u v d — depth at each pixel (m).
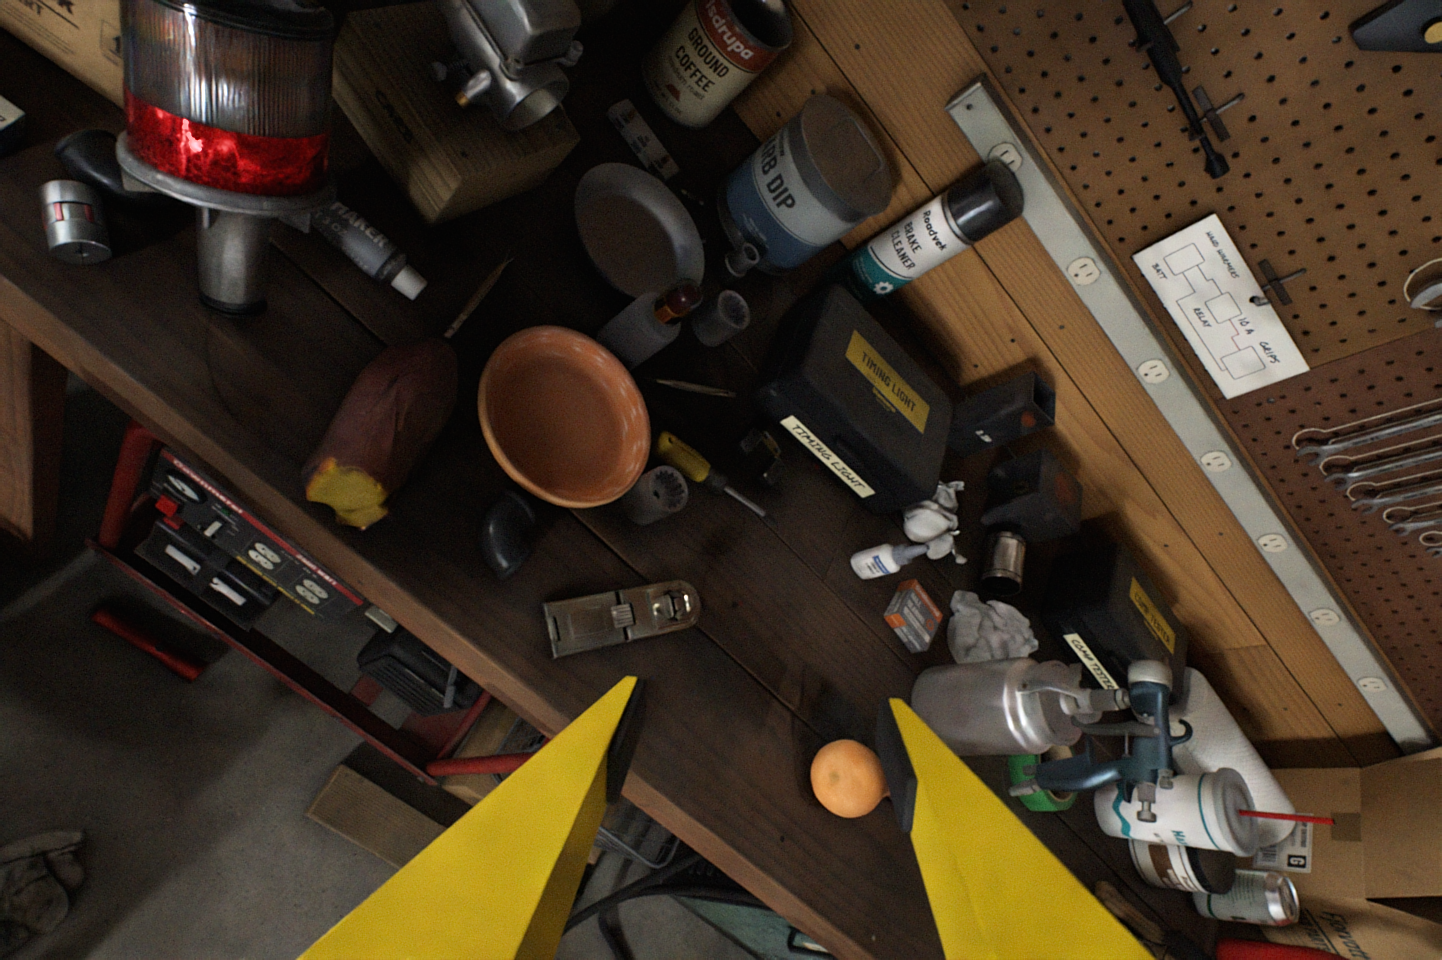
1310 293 0.862
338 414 0.544
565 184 0.778
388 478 0.535
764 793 0.725
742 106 0.974
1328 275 0.843
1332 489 1.012
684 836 0.789
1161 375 0.966
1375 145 0.751
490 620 0.609
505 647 0.610
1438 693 1.172
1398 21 0.665
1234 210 0.835
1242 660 1.285
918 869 0.821
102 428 1.291
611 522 0.703
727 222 0.899
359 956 0.082
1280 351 0.900
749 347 0.880
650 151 0.848
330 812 1.308
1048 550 1.167
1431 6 0.652
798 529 0.849
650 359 0.784
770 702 0.759
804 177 0.817
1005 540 1.023
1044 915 0.095
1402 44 0.674
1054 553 1.177
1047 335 1.023
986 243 0.970
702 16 0.815
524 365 0.682
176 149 0.439
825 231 0.862
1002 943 0.090
